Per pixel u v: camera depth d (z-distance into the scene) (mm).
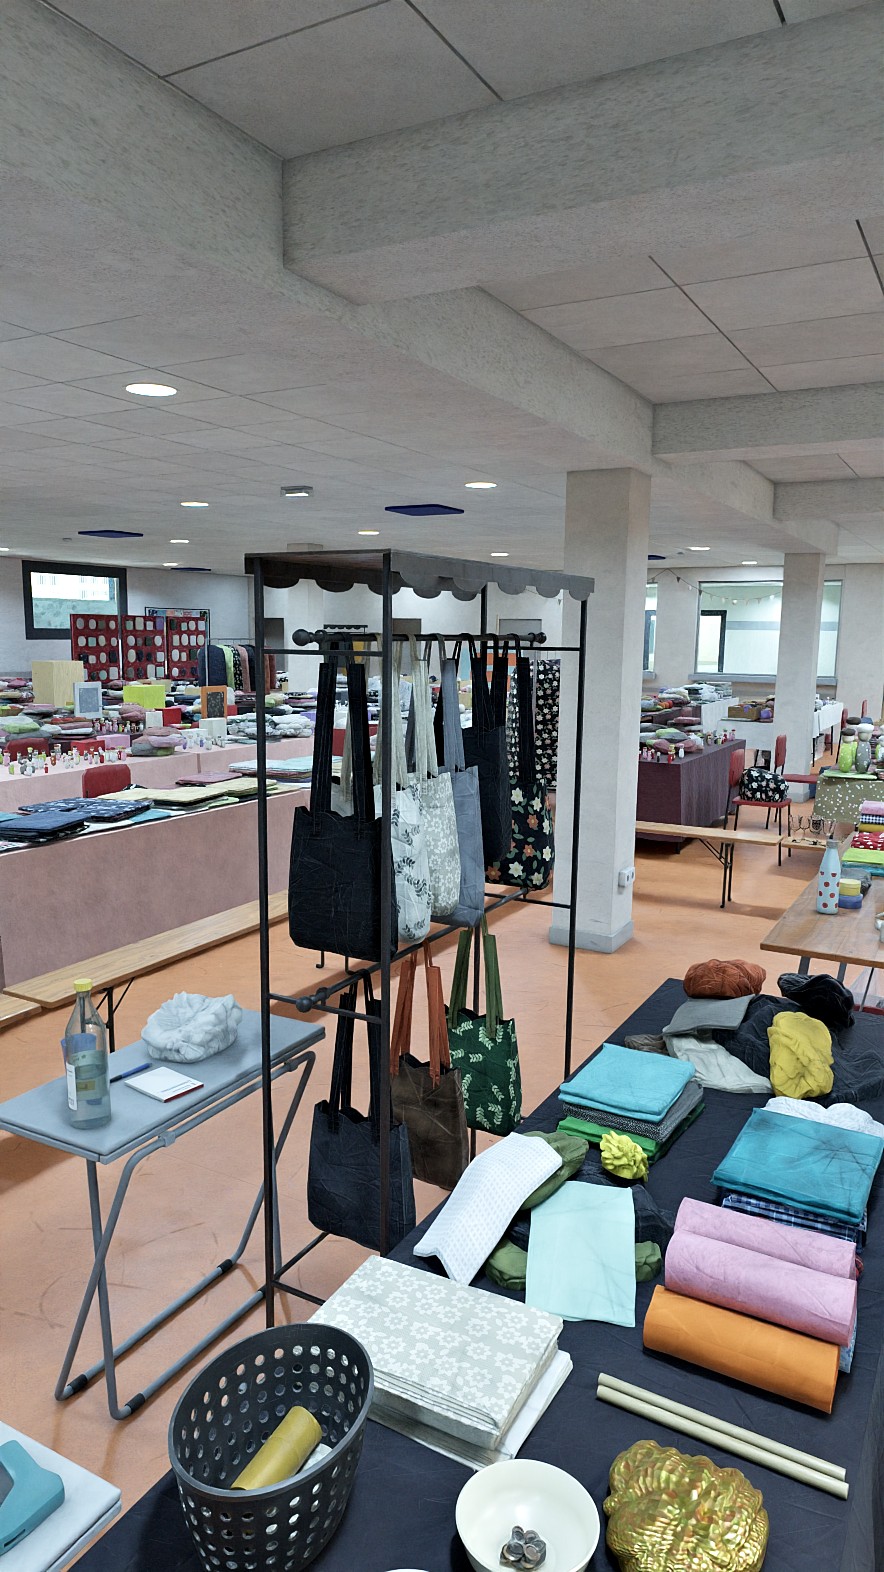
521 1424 1240
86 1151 2029
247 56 2083
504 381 3711
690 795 7996
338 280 2673
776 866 7748
